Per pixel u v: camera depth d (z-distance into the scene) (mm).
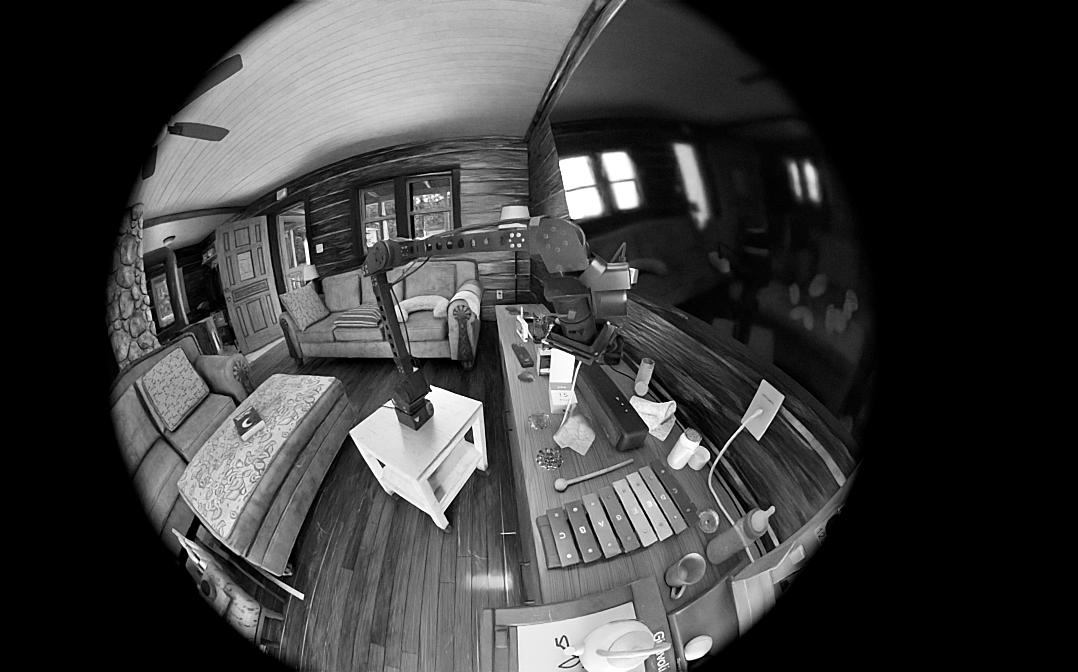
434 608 399
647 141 302
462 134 1972
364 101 988
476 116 1574
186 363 578
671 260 385
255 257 2115
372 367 1981
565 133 633
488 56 708
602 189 569
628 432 406
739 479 249
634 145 347
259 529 319
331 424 967
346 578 431
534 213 2243
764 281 167
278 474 521
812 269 73
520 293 2860
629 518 279
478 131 1918
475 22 385
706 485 278
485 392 1635
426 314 2007
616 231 578
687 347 500
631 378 677
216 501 239
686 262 341
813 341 85
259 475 443
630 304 800
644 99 231
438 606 409
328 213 2280
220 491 282
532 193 2226
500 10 291
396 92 992
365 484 897
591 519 275
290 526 469
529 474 406
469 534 714
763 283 169
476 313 1682
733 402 322
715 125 129
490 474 1007
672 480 299
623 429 416
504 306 2038
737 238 198
